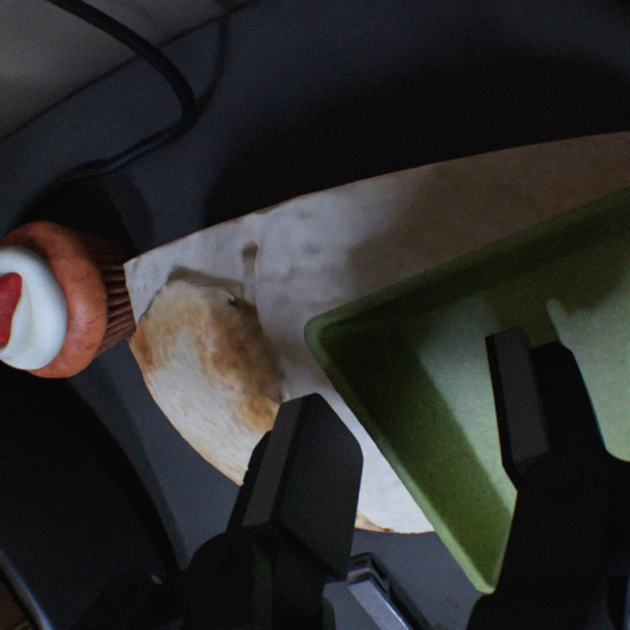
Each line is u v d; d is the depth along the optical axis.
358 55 0.213
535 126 0.193
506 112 0.196
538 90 0.189
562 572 0.057
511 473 0.079
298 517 0.096
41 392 0.326
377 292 0.103
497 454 0.129
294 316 0.138
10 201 0.308
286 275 0.136
